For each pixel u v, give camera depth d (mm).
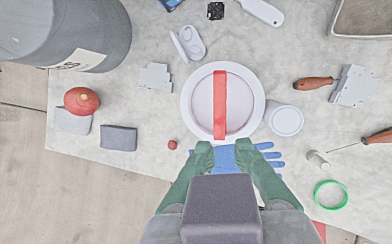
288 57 432
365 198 460
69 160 1583
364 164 448
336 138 447
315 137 452
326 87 432
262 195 152
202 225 78
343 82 408
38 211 1696
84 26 326
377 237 472
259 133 468
